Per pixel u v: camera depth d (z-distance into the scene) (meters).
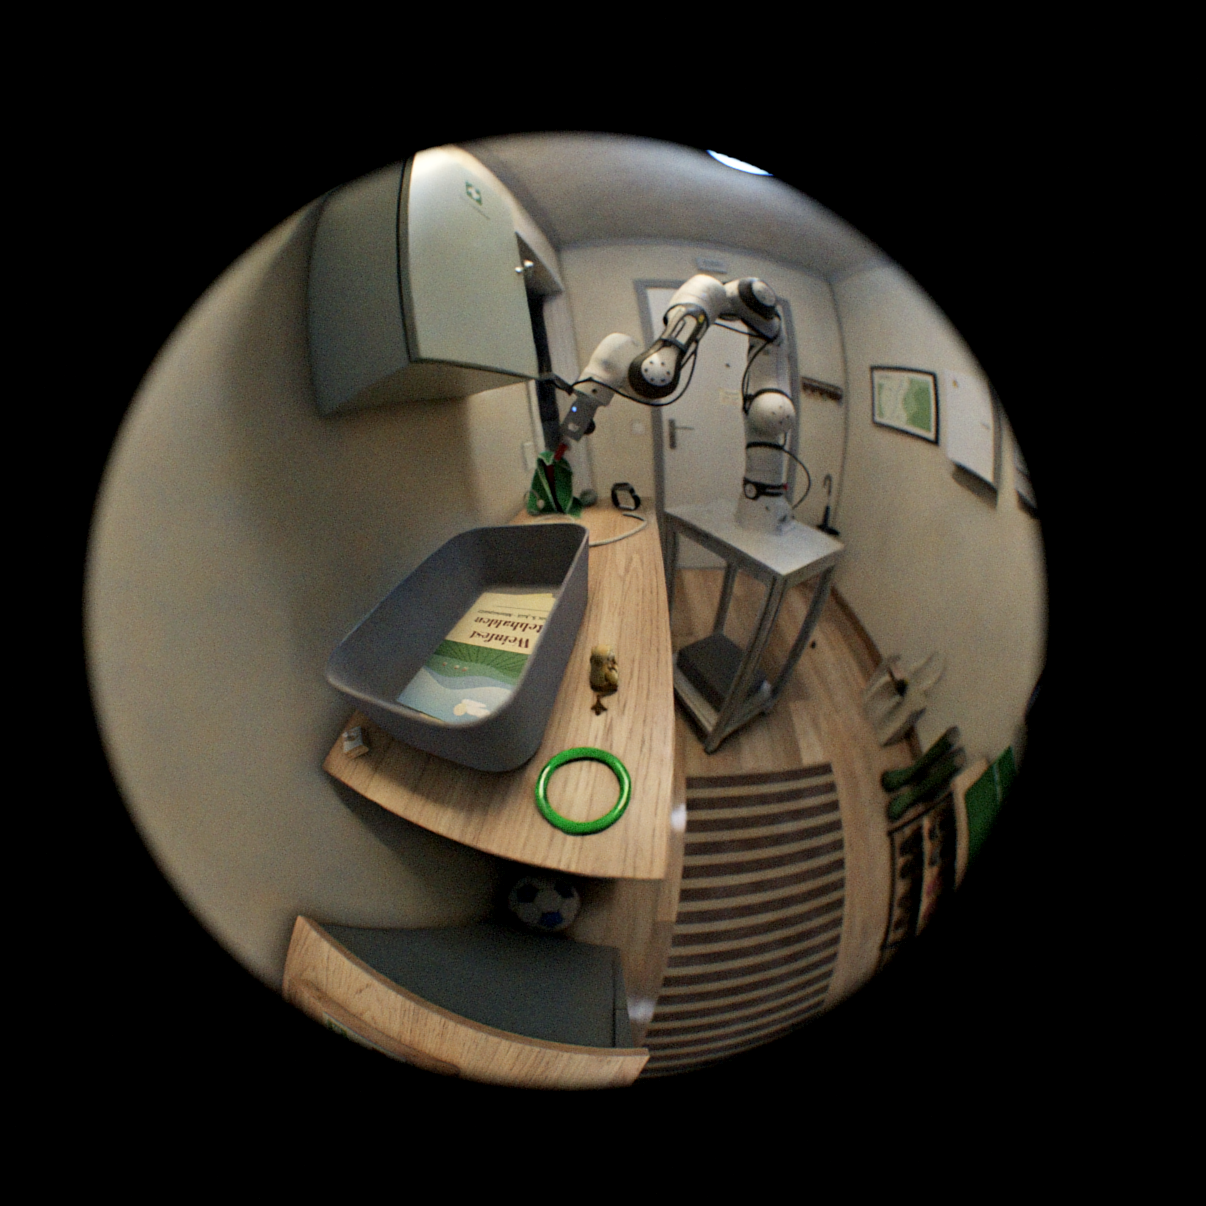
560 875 0.736
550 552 0.405
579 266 0.927
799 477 1.480
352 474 0.278
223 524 0.128
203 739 0.095
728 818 0.791
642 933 0.516
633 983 0.348
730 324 0.995
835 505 1.484
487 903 0.543
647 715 0.252
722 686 1.003
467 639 0.355
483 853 0.572
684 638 1.579
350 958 0.076
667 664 0.296
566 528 0.379
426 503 0.428
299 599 0.228
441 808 0.196
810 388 1.059
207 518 0.109
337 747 0.243
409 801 0.200
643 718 0.250
